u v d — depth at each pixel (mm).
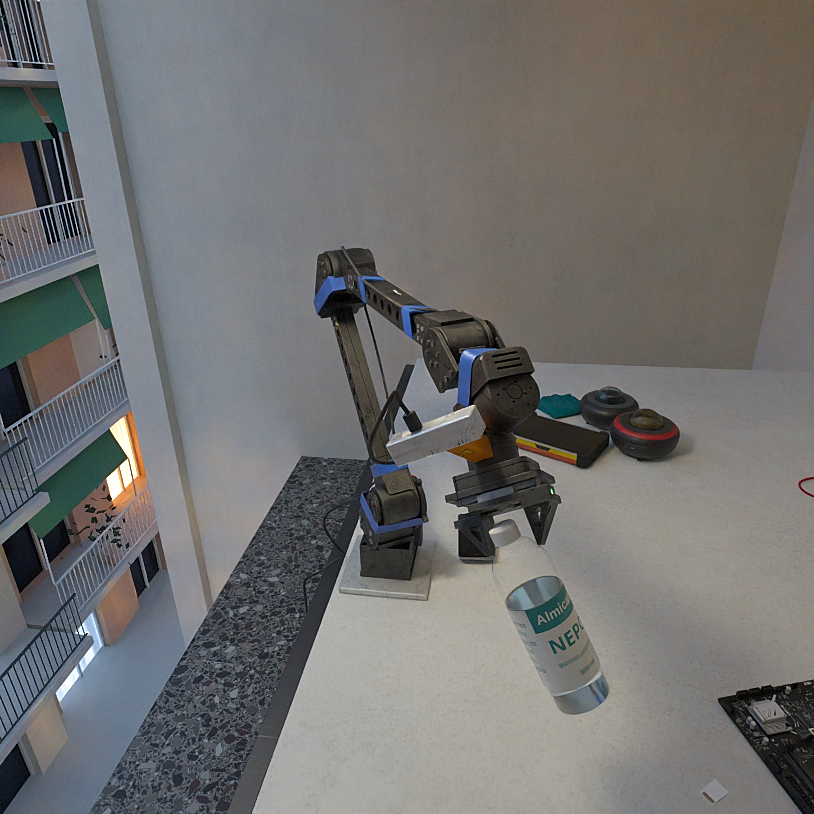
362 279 936
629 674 938
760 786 780
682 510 1306
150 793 1738
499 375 637
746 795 771
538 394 651
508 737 850
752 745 825
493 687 923
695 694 903
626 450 1474
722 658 960
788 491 1359
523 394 646
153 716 1960
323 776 806
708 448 1532
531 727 862
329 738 854
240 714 1961
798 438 1566
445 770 810
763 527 1248
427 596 1096
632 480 1412
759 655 963
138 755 1842
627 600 1076
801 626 1014
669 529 1250
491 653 980
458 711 888
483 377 641
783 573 1127
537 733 854
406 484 1046
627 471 1446
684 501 1334
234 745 1865
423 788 789
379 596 1099
